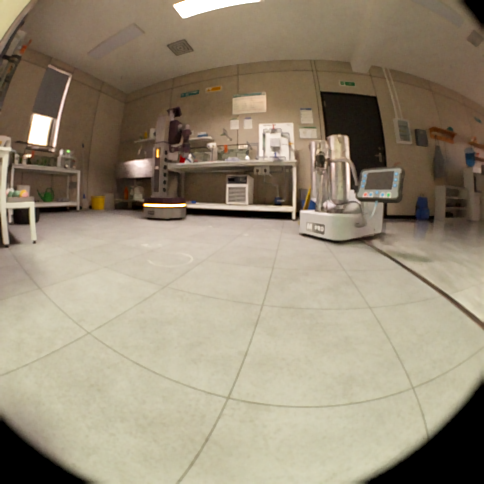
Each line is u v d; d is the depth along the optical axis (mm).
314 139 2842
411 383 100
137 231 1431
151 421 121
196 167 3037
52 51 1708
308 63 2766
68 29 1410
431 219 2103
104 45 2110
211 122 3375
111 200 3557
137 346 277
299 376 214
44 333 212
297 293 521
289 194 2973
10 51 494
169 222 2022
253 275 678
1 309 190
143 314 391
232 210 3287
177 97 3593
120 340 282
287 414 140
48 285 401
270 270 725
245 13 1831
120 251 877
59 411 68
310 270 701
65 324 271
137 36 2116
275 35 2260
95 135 3404
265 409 156
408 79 2094
